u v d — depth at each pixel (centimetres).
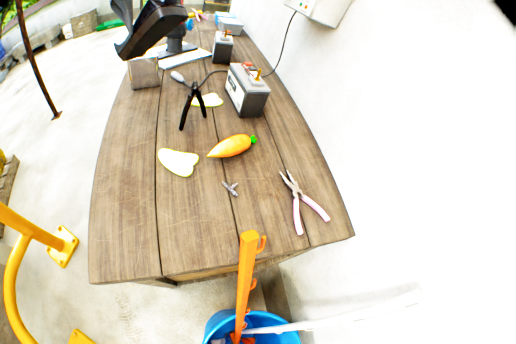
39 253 82.4
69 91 132.6
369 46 25.3
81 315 81.3
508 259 9.9
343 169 44.0
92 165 115.1
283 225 38.5
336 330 51.9
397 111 26.1
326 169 47.9
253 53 66.7
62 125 117.5
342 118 40.3
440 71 14.5
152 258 30.0
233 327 104.7
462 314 17.0
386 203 33.6
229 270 87.9
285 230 38.2
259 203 38.9
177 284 91.0
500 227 11.5
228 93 48.4
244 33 78.1
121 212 31.1
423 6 8.9
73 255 91.8
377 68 26.3
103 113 133.3
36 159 99.8
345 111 38.7
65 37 173.0
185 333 97.0
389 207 33.0
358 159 38.8
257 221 37.4
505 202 10.4
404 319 29.4
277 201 40.2
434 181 22.6
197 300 105.8
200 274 77.4
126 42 18.3
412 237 28.4
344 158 42.9
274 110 51.7
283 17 47.1
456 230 19.5
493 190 12.3
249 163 41.9
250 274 34.2
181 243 32.3
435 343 21.1
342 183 45.2
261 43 67.8
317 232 40.1
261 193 39.9
